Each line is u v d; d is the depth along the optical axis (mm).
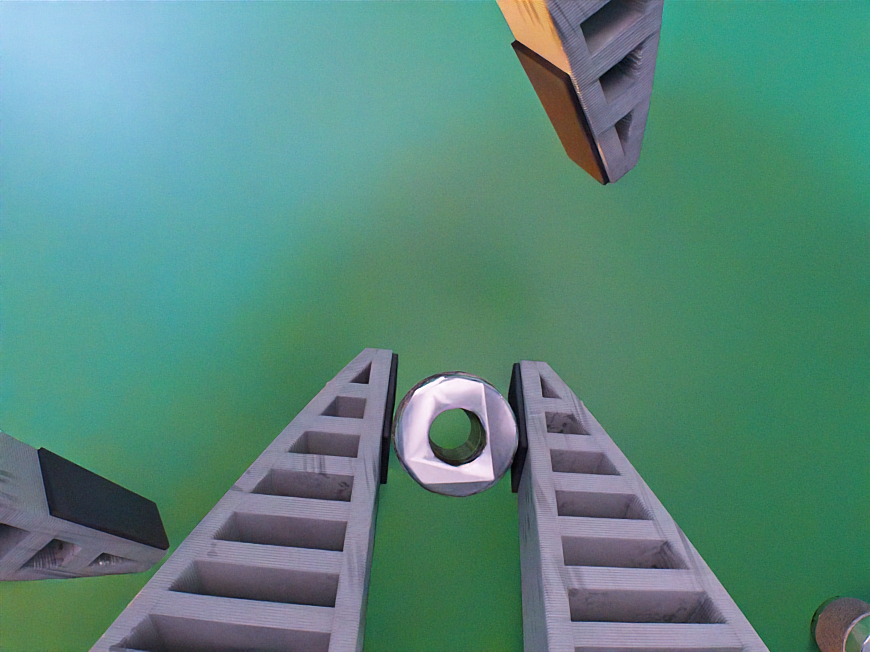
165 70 231
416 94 226
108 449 218
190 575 89
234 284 222
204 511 214
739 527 208
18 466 86
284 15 231
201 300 222
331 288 220
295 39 230
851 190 218
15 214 228
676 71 224
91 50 233
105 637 78
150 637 83
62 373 221
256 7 232
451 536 211
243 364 219
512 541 210
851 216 217
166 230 225
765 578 206
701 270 217
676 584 92
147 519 101
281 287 221
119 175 227
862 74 222
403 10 230
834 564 205
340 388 118
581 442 113
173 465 216
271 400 217
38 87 233
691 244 218
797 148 220
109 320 222
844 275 215
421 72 227
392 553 211
